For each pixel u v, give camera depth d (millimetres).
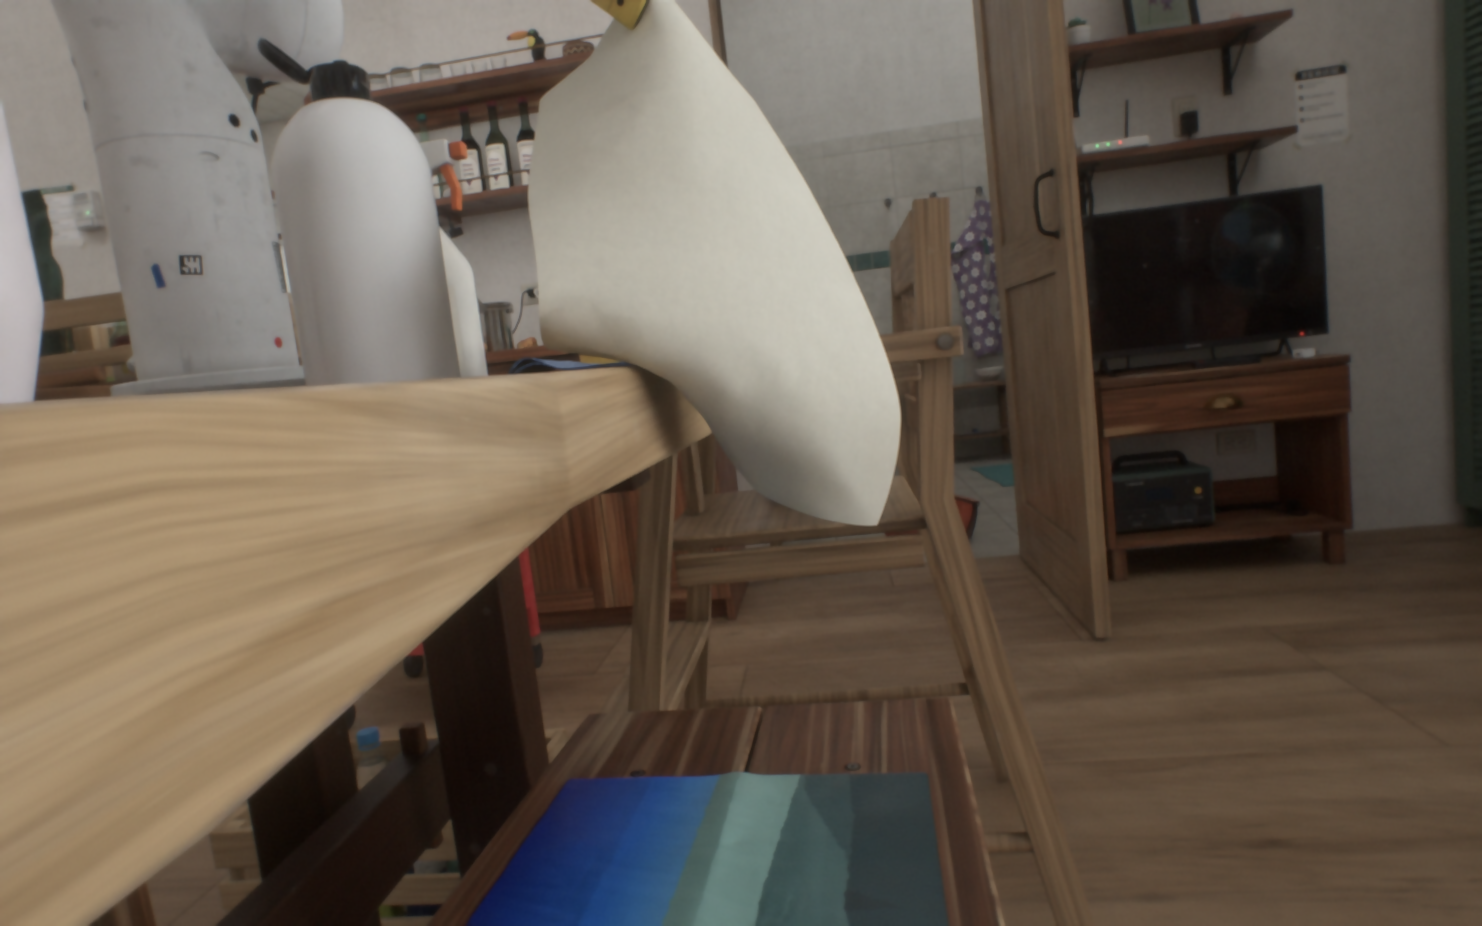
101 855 81
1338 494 2366
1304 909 1060
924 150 5182
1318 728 1494
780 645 2268
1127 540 2436
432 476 173
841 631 2322
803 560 1008
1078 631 2104
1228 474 2719
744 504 1238
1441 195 2549
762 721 716
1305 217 2411
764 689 1978
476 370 889
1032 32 2045
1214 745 1478
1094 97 2641
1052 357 2187
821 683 1973
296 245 398
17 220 186
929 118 5158
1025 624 2200
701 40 469
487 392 218
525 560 2280
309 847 755
